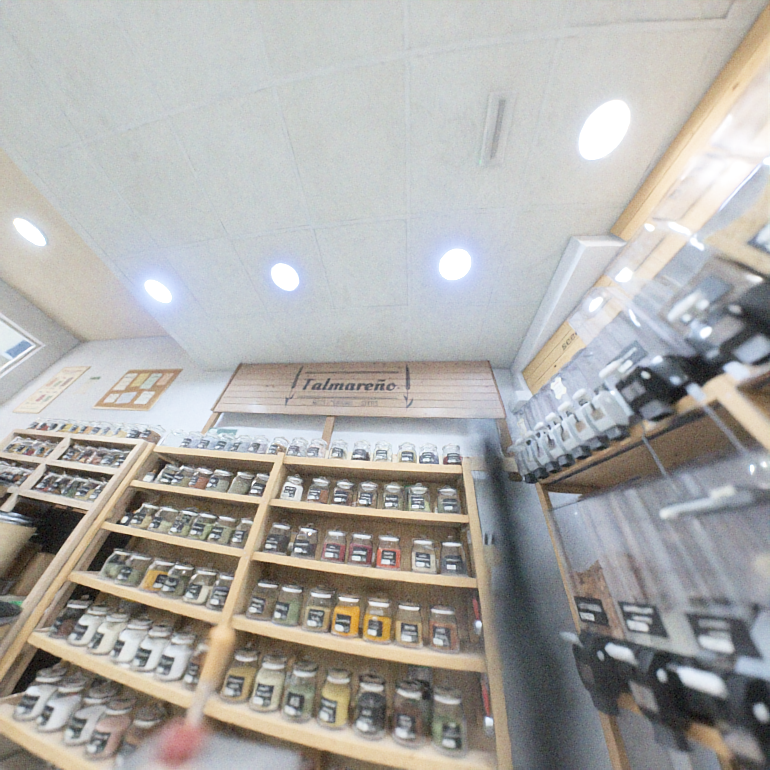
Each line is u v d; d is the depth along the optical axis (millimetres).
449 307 1698
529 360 1798
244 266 1592
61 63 859
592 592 793
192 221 1378
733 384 528
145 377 2661
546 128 933
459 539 1276
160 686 812
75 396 2614
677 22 660
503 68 818
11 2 718
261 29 791
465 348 1985
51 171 1187
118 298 2800
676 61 728
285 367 2302
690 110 815
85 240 1505
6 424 2438
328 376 2149
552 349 1569
